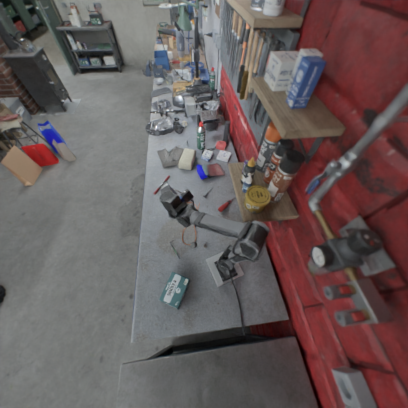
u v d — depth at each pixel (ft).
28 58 8.608
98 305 5.154
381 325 1.317
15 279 5.500
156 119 4.993
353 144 1.417
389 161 1.174
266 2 1.751
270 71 1.741
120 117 10.554
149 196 3.699
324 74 1.627
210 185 3.896
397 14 1.095
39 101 10.146
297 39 1.908
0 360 4.450
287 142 1.953
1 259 5.828
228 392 2.112
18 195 7.267
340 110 1.509
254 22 1.758
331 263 1.295
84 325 4.883
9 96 9.643
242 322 2.486
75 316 4.995
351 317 1.107
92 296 5.280
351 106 1.433
